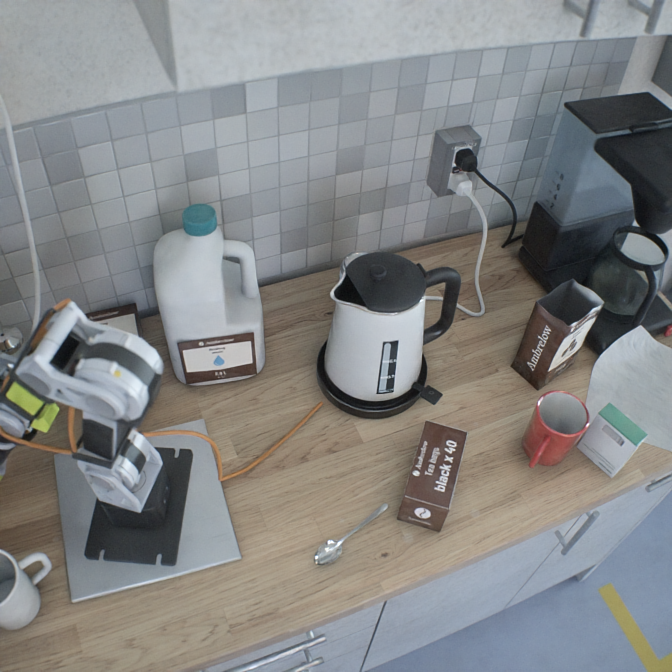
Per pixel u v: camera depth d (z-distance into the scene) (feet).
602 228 3.848
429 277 3.114
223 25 1.668
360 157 3.566
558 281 3.929
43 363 1.992
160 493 2.824
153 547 2.821
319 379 3.454
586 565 5.328
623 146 3.151
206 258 2.955
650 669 5.359
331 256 4.073
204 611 2.709
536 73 3.579
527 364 3.545
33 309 3.422
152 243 3.439
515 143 3.949
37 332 2.165
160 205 3.277
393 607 3.601
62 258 3.262
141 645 2.594
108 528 2.862
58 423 3.266
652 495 4.315
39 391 2.110
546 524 3.050
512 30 2.036
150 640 2.611
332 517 3.028
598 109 3.307
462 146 3.610
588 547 4.715
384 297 2.934
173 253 2.994
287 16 1.720
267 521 2.998
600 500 3.159
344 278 3.098
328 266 4.139
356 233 4.008
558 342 3.248
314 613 2.732
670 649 5.477
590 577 5.931
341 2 1.747
